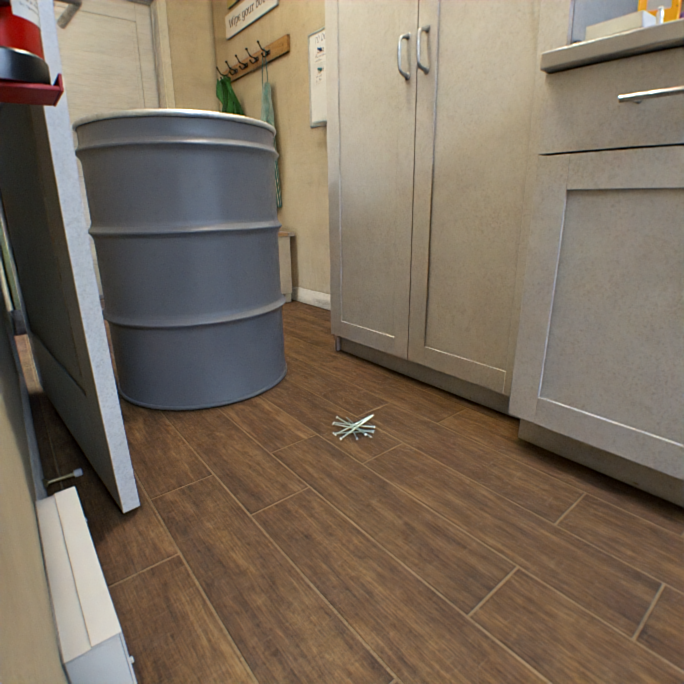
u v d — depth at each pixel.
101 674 0.470
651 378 0.806
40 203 0.798
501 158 1.092
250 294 1.335
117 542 0.794
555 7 0.906
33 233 0.927
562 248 0.891
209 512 0.877
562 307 0.917
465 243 1.232
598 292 0.852
